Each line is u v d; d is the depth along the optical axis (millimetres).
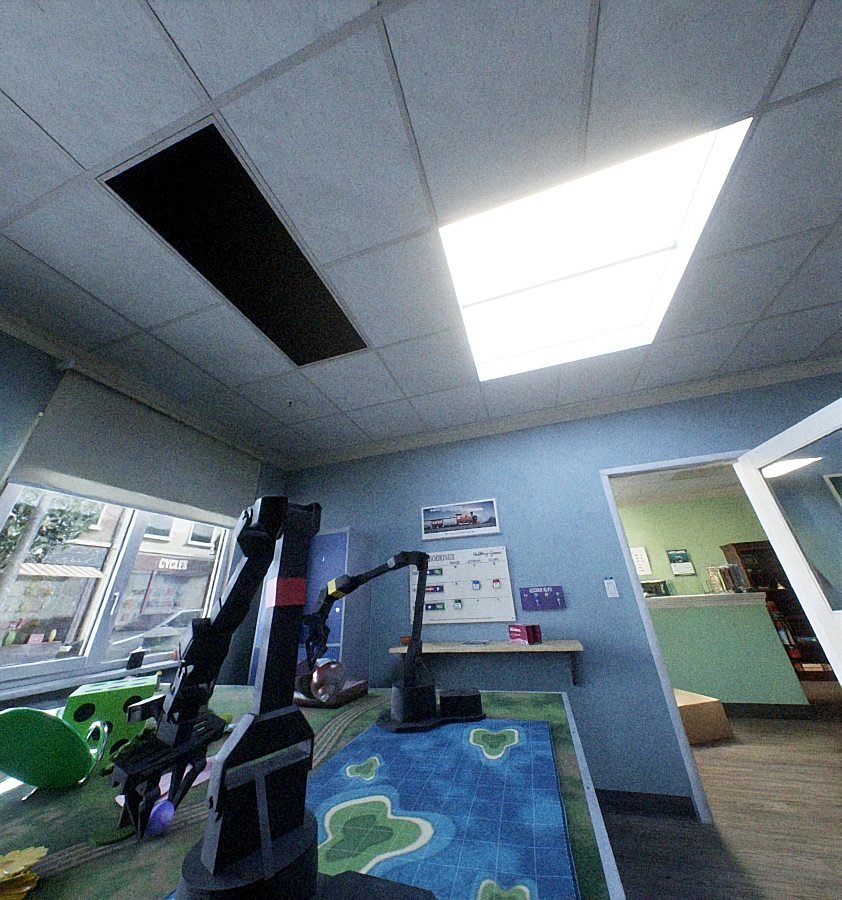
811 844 1595
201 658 507
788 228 1532
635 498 5888
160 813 483
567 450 2845
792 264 1707
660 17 947
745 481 2445
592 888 358
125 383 2243
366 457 3467
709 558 5298
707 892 1373
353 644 2448
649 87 1078
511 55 999
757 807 1878
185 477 2466
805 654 4539
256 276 1629
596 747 2035
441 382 2488
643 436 2700
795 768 2250
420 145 1188
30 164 1184
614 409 2846
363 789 567
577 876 374
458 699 877
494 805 505
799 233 1554
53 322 1817
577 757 641
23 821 531
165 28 924
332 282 1675
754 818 1791
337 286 1698
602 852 405
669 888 1401
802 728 2854
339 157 1208
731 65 1041
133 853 446
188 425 2564
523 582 2532
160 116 1086
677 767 1898
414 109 1100
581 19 944
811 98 1122
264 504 455
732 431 2515
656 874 1473
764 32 982
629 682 2110
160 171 1224
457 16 928
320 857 419
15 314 1751
